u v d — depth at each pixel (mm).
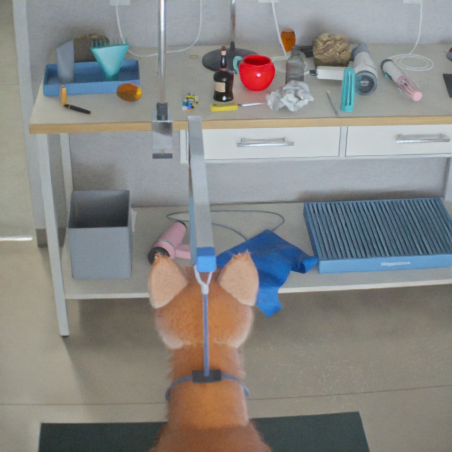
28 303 3052
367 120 2603
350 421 1620
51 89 2658
